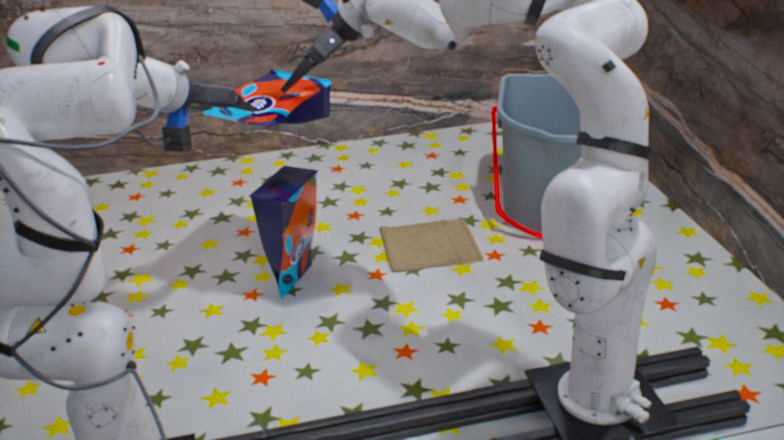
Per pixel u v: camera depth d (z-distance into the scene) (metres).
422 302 1.560
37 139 0.899
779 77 1.426
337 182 2.019
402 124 2.245
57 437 1.286
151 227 1.863
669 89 1.795
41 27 0.943
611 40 0.999
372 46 2.114
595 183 0.979
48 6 1.890
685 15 1.688
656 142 1.886
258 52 2.054
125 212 1.932
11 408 1.350
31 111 0.868
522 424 1.265
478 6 1.080
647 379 1.316
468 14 1.106
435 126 2.271
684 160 1.777
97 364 0.951
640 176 1.022
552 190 1.005
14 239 0.912
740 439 1.222
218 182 2.049
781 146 1.449
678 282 1.579
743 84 1.530
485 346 1.436
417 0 1.243
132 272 1.700
